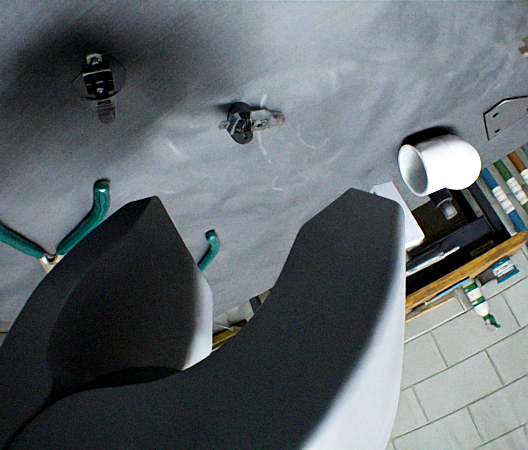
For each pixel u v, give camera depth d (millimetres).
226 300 541
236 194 305
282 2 169
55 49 143
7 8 119
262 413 58
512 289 1684
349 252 85
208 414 60
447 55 250
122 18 145
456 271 1411
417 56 240
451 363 1706
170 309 132
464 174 333
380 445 99
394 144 335
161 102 194
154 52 166
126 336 112
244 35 178
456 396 1652
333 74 227
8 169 185
